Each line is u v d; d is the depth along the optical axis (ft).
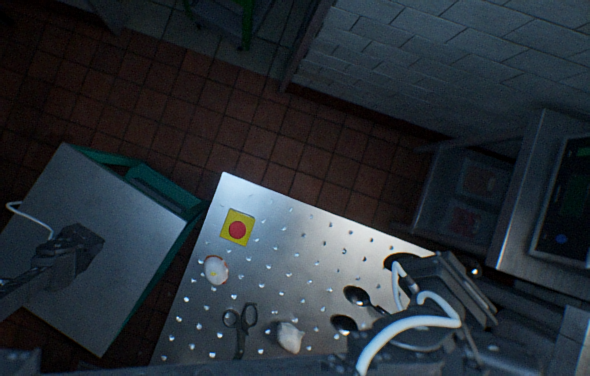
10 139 4.677
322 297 2.228
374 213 4.602
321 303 2.226
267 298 2.229
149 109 4.697
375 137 4.664
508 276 4.164
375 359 0.784
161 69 4.730
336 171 4.638
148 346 4.504
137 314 4.530
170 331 2.218
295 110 4.690
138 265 2.366
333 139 4.664
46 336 4.516
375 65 3.037
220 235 2.079
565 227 2.304
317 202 4.613
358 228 2.255
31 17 4.781
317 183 4.629
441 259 1.160
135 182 3.809
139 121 4.687
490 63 2.410
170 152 4.660
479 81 2.696
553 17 1.812
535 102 2.712
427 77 2.927
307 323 2.218
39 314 2.348
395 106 3.826
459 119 3.561
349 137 4.665
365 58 2.974
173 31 4.763
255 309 2.199
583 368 1.626
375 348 0.782
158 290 4.548
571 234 2.249
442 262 1.153
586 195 2.241
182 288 2.234
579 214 2.241
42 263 1.711
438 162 3.985
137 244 2.375
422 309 1.087
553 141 2.614
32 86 4.721
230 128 4.678
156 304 4.537
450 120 3.669
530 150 2.628
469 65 2.526
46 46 4.755
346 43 2.834
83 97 4.710
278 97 4.702
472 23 2.073
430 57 2.600
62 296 2.355
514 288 3.867
